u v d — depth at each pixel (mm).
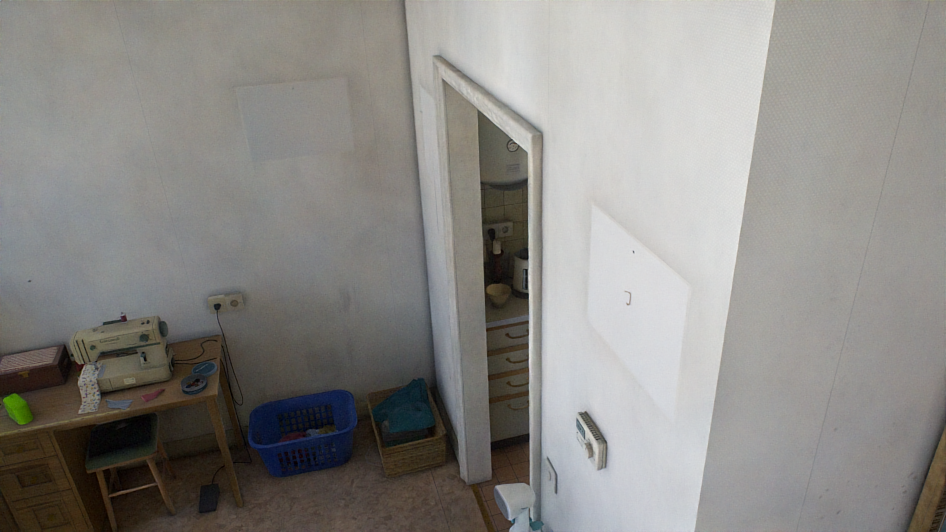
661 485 1391
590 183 1483
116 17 2861
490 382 3533
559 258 1744
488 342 3417
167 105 3064
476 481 3611
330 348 3850
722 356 1103
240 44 3039
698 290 1135
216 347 3498
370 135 3384
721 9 957
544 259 1858
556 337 1868
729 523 1308
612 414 1577
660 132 1169
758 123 926
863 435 1306
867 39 916
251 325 3651
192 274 3437
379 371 4012
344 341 3856
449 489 3588
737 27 931
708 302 1112
